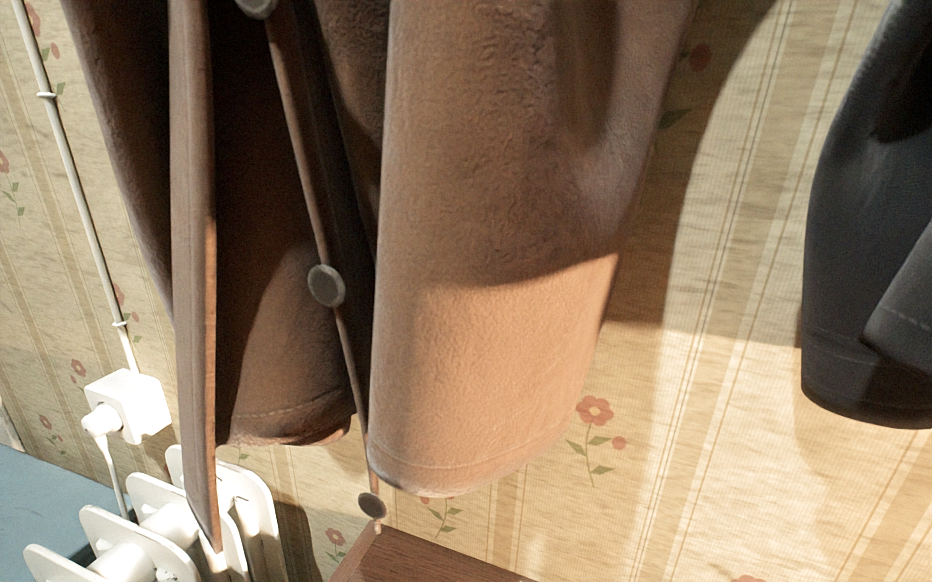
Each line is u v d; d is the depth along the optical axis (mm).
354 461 465
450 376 162
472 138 135
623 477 356
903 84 170
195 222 171
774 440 303
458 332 156
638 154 208
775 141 242
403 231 149
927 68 173
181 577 403
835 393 228
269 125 179
